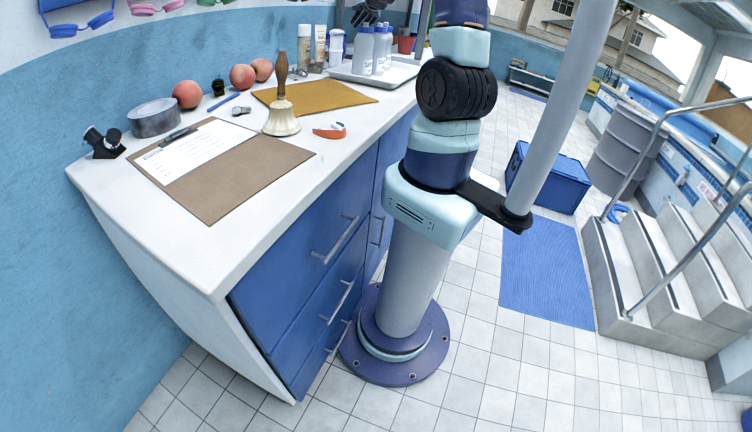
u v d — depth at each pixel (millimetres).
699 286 914
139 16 368
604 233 1542
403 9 1816
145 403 676
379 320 949
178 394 748
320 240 527
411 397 908
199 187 367
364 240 854
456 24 392
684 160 1683
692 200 1512
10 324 248
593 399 883
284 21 857
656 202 2021
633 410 811
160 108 521
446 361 1033
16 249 273
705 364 918
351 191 600
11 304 257
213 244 297
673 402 795
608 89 3520
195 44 583
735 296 734
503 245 1592
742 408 615
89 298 475
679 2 2665
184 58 572
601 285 1301
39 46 222
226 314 335
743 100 754
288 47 944
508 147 2723
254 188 381
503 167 2359
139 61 456
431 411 870
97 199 316
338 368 966
